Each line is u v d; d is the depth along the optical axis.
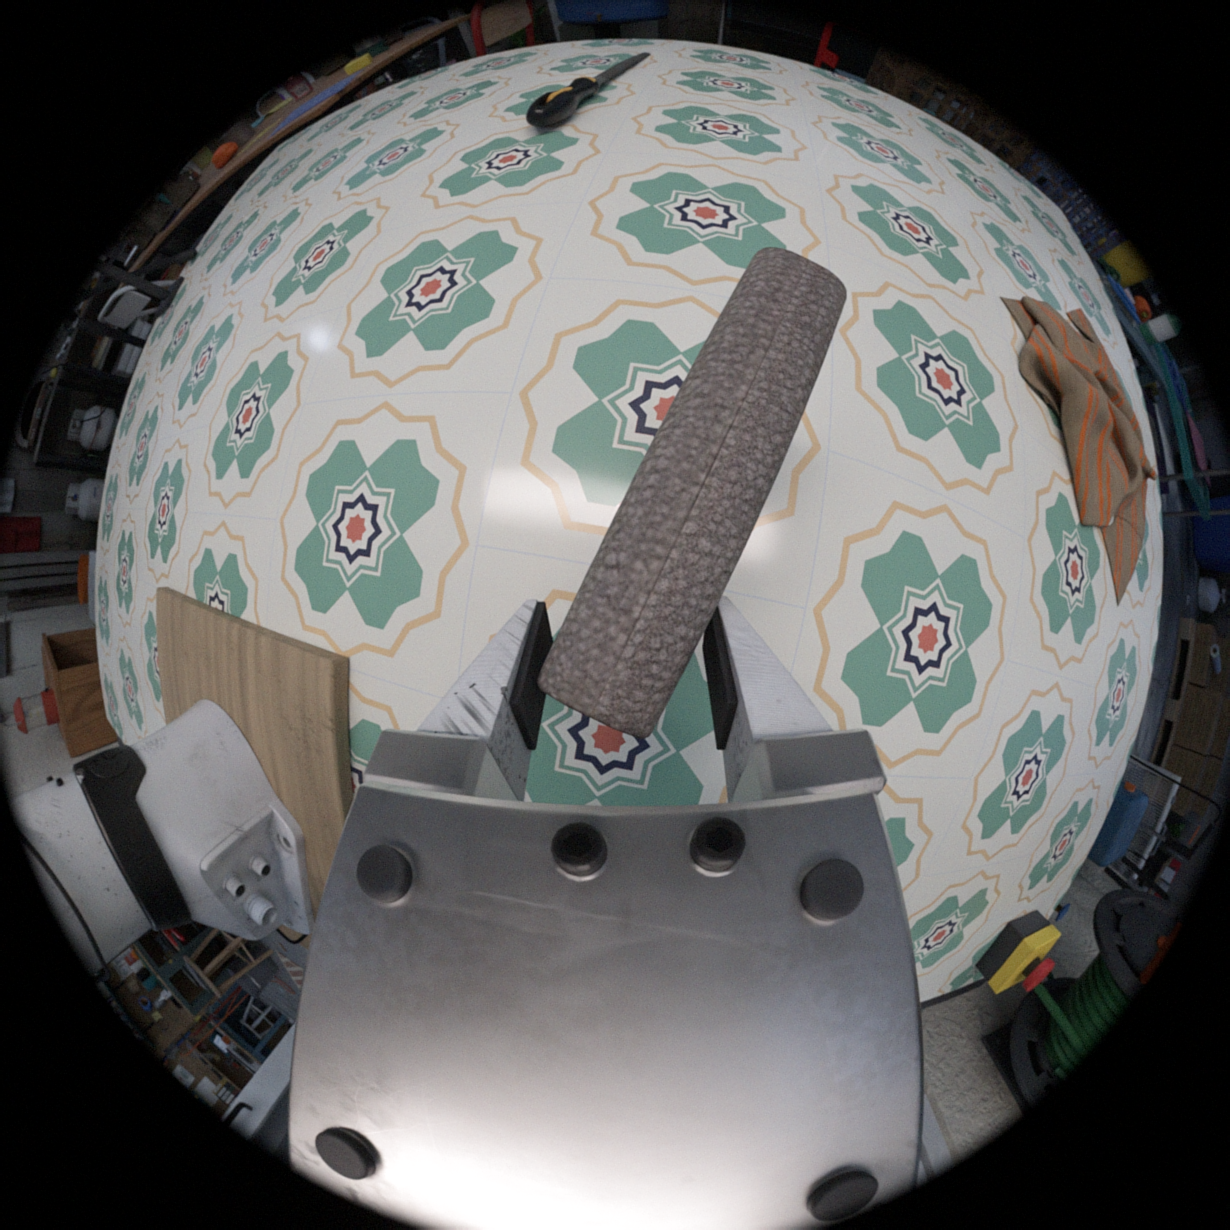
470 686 0.075
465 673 0.078
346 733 0.195
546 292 0.165
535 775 0.192
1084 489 0.137
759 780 0.054
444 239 0.163
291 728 0.185
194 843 0.115
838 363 0.160
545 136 0.144
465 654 0.188
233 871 0.141
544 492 0.177
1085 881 0.472
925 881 0.186
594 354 0.169
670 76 0.119
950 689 0.173
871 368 0.158
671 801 0.189
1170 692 0.702
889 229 0.140
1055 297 0.120
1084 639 0.160
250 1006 1.398
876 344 0.156
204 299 0.173
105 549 0.220
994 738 0.174
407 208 0.159
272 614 0.196
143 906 0.060
